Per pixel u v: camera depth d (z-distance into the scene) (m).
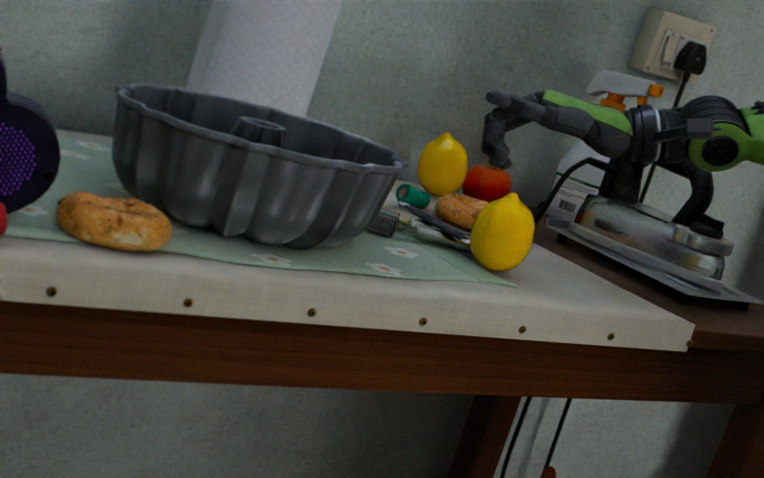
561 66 1.829
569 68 1.839
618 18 1.855
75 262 0.953
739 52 2.029
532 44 1.783
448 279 1.240
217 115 1.288
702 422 2.341
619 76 1.788
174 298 1.009
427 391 1.258
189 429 1.693
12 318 0.966
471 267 1.316
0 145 0.950
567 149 1.898
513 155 1.842
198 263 1.042
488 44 1.739
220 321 1.086
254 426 1.756
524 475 2.117
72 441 1.590
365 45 1.625
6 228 0.928
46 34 1.366
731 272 2.226
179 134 1.071
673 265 1.577
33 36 1.357
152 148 1.090
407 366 1.230
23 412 1.531
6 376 1.499
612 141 1.382
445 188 1.633
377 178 1.157
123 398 1.613
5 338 0.969
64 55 1.389
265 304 1.064
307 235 1.142
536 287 1.326
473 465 1.929
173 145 1.077
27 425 1.541
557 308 1.278
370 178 1.152
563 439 2.139
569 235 1.650
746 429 1.595
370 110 1.669
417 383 1.246
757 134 1.396
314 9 1.305
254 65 1.299
